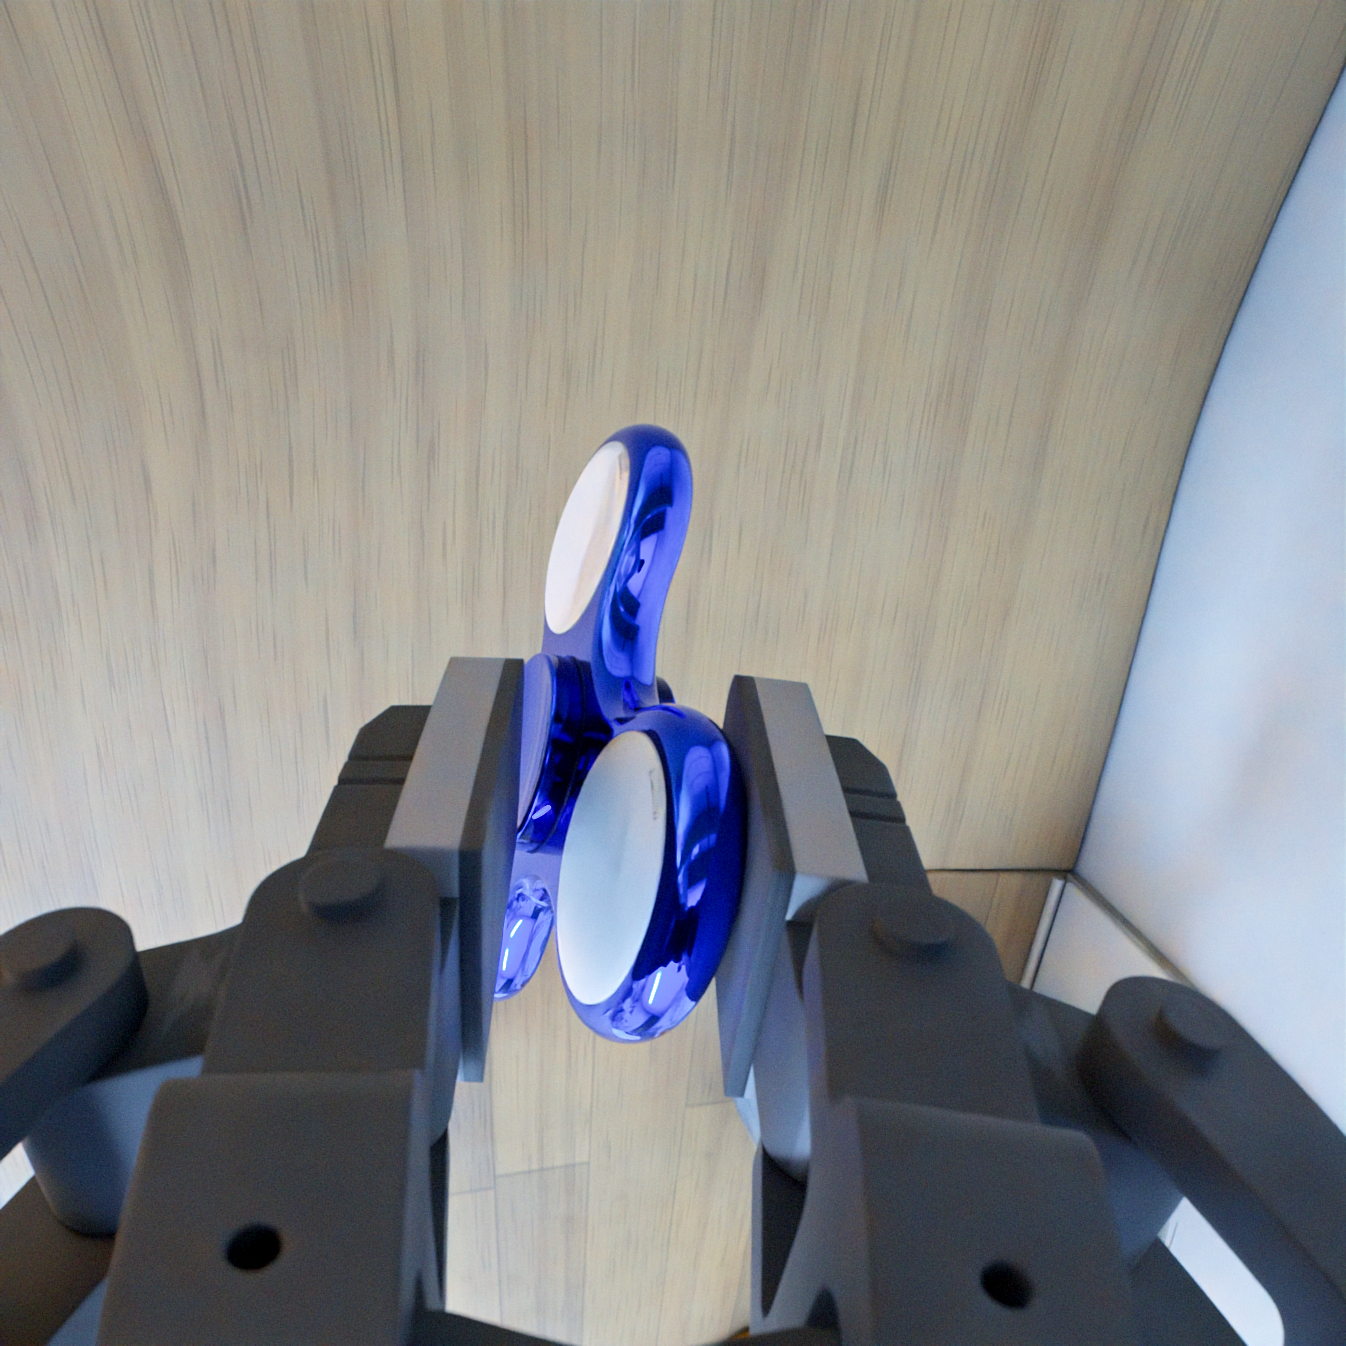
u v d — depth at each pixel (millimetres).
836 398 241
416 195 182
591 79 177
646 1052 421
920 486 268
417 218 185
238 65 165
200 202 175
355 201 180
